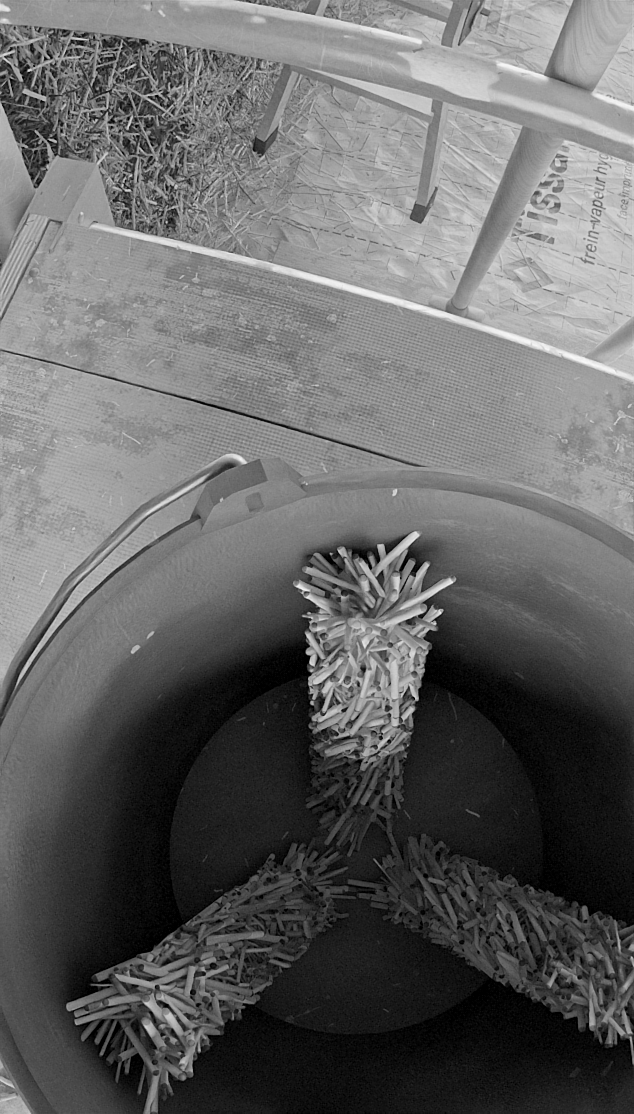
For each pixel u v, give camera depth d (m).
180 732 0.464
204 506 0.306
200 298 0.595
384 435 0.576
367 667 0.346
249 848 0.511
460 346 0.592
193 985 0.343
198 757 0.522
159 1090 0.311
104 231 0.649
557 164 1.765
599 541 0.327
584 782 0.456
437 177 1.743
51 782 0.331
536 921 0.381
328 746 0.428
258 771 0.521
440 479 0.320
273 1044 0.449
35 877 0.323
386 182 1.736
